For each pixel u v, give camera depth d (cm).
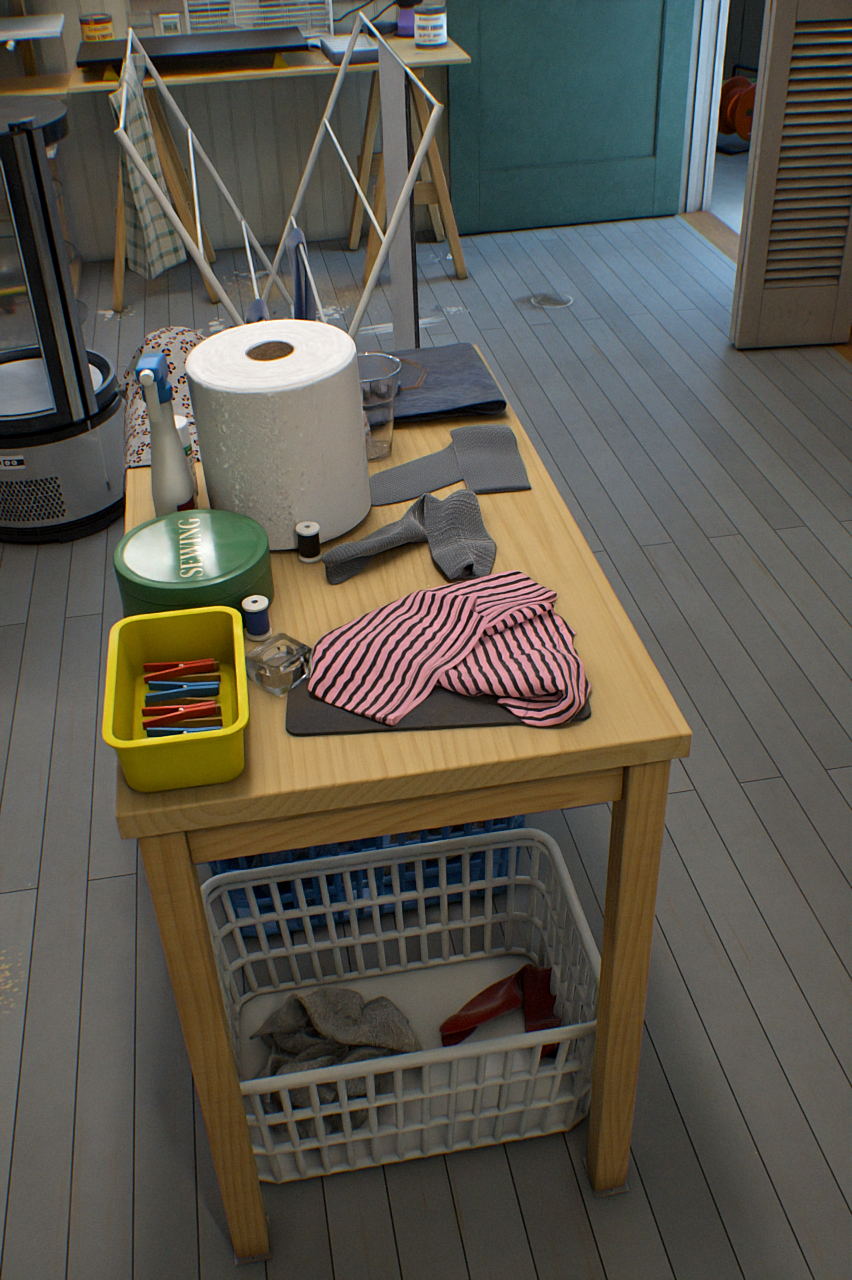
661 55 473.0
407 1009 192.5
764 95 351.4
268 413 138.9
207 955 128.2
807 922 204.4
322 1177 170.7
